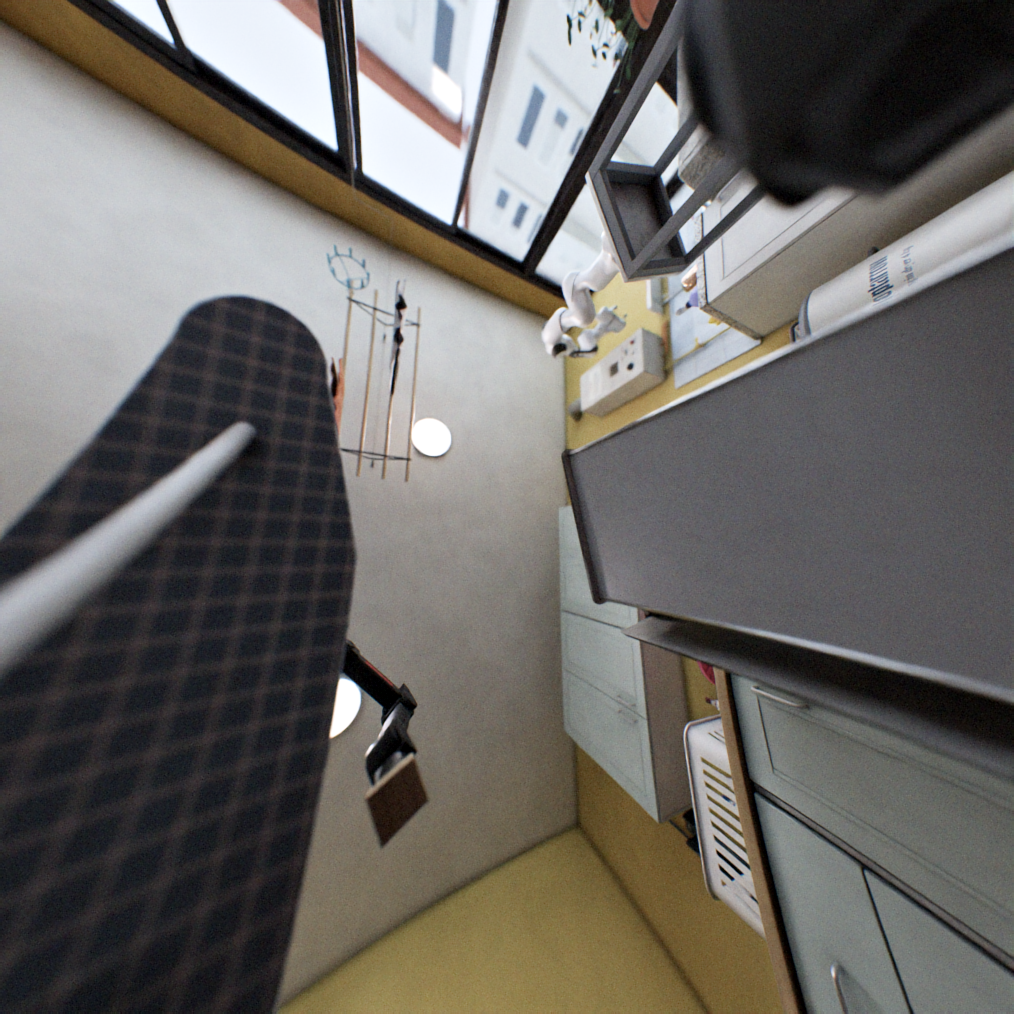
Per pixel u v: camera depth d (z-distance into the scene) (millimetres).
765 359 438
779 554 457
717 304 1328
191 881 426
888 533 373
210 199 1957
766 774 907
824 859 819
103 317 1665
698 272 1375
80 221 1708
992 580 331
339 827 1731
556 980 1623
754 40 181
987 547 330
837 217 1046
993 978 668
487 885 1959
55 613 235
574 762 2411
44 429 1522
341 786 1754
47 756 395
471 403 2522
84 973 395
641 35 1565
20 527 410
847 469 390
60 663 406
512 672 2298
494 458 2535
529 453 2709
